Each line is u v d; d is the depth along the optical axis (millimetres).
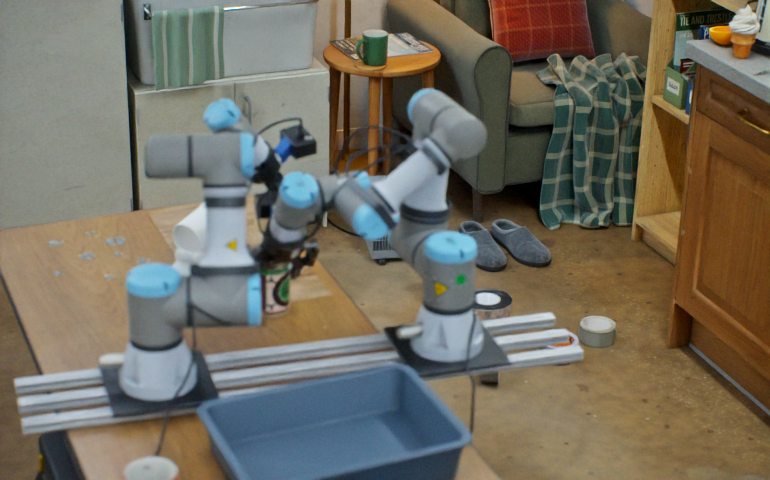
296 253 2818
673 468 3856
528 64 5314
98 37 4527
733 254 4032
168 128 4726
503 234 4962
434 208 2802
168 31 4557
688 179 4183
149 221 3337
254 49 4763
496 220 5037
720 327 4138
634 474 3829
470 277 2739
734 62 3873
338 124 5646
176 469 2317
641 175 4958
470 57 4869
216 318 2589
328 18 5461
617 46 5267
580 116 4981
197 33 4578
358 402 2630
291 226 2744
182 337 2644
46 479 3168
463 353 2770
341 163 5513
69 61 4523
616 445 3946
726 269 4073
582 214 5165
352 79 5593
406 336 2766
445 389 4177
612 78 5072
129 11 4650
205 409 2503
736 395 4183
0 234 3261
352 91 5613
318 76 4845
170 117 4713
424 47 5040
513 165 5070
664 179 4999
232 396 2541
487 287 4433
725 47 3980
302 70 4854
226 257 2592
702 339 4355
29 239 3242
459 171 5129
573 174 5076
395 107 5574
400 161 5616
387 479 2411
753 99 3848
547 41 5229
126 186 4752
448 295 2735
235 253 2599
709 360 4332
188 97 4709
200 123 4759
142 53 4642
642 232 5053
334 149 5153
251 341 2873
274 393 2557
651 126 4895
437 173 2707
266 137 4863
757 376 4124
